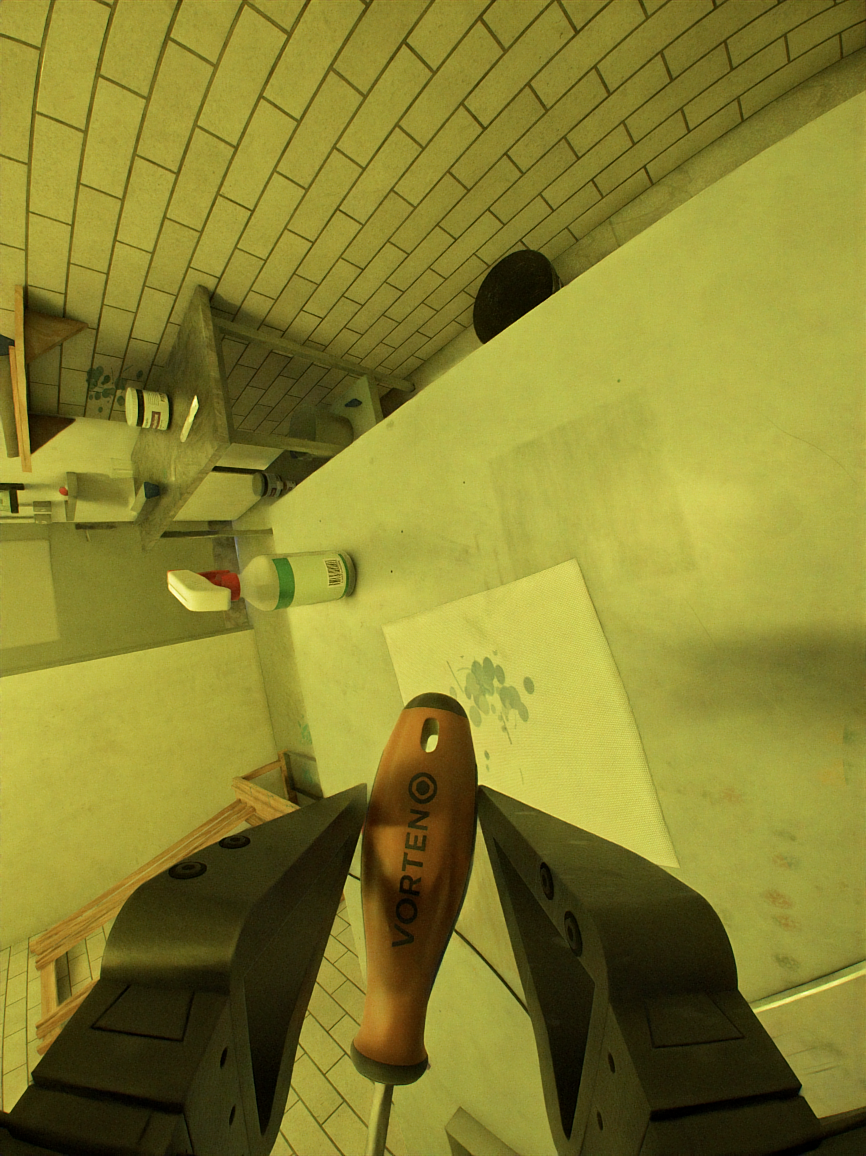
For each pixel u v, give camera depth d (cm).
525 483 35.8
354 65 65.7
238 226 92.4
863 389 20.2
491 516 38.6
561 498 33.5
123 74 58.3
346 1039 119.8
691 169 95.2
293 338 136.3
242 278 107.6
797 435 22.5
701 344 25.4
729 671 26.1
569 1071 6.2
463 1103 49.5
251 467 234.6
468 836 10.7
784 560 23.5
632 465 29.3
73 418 149.4
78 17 48.5
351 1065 111.0
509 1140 43.9
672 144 90.7
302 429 163.3
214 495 265.0
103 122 64.5
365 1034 8.6
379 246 107.2
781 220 21.6
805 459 22.4
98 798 230.5
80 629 247.3
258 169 80.6
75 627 245.7
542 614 35.6
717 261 24.2
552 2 60.0
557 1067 6.3
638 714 30.5
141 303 107.1
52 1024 127.3
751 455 24.2
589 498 31.8
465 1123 47.6
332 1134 92.4
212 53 59.1
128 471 168.8
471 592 41.2
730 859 26.6
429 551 44.9
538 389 34.0
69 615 244.8
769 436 23.5
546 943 8.1
